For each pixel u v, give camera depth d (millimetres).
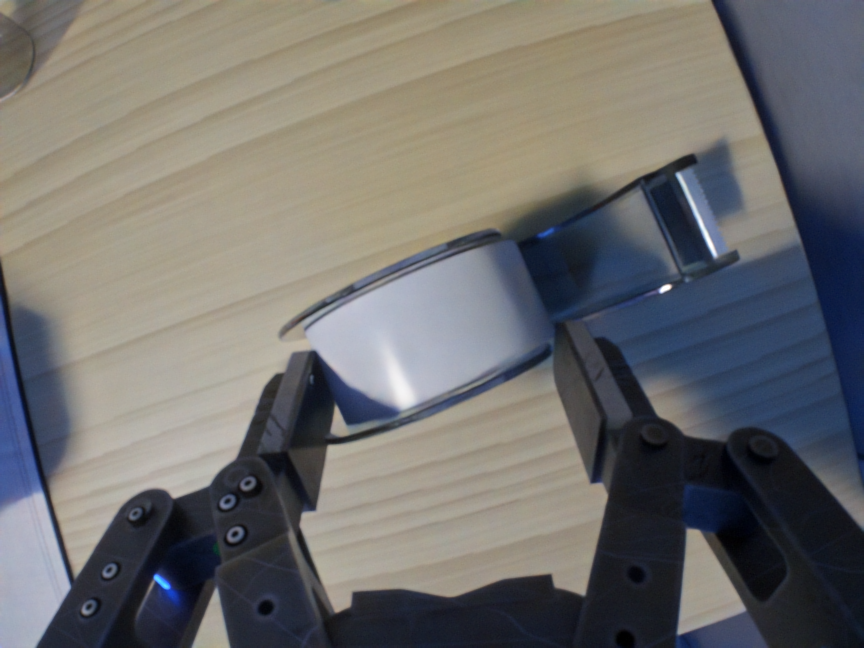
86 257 185
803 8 182
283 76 178
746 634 456
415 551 178
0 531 189
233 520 79
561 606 62
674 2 168
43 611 188
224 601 62
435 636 61
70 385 187
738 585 79
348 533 180
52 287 187
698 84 168
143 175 183
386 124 176
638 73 169
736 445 79
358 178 177
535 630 60
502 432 175
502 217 174
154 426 184
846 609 54
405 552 178
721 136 167
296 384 110
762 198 167
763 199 167
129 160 183
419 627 62
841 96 181
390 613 65
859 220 194
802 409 167
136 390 185
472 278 106
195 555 84
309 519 181
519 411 174
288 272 179
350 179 177
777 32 202
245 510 80
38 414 188
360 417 113
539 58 172
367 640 62
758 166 167
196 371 183
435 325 103
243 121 180
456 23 173
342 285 178
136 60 182
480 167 174
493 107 173
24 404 187
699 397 170
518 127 173
